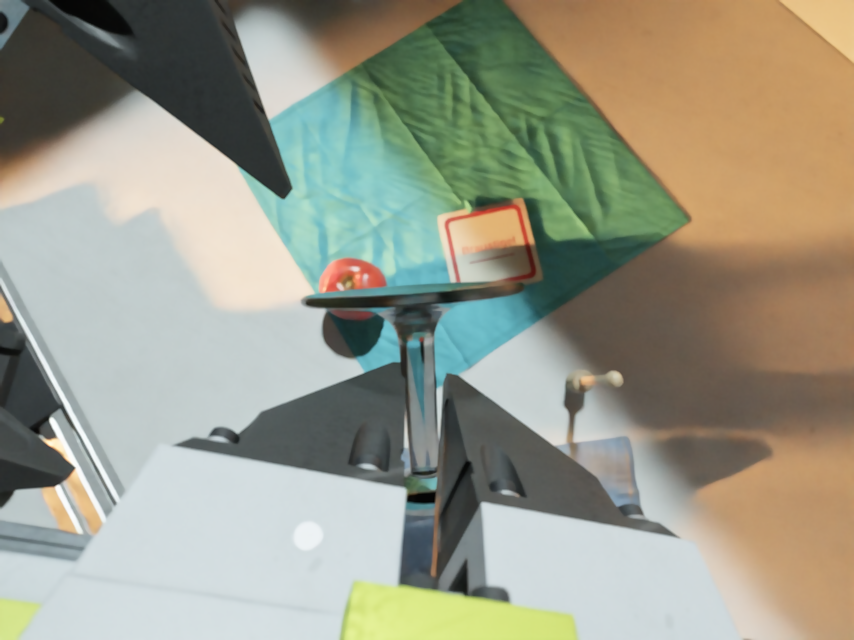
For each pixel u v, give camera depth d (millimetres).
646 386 410
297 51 512
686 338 415
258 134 104
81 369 459
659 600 69
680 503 389
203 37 93
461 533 84
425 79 490
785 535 378
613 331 422
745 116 452
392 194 467
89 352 462
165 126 507
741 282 421
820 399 396
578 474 96
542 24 492
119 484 427
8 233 498
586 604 66
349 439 88
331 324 446
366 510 69
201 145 499
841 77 452
